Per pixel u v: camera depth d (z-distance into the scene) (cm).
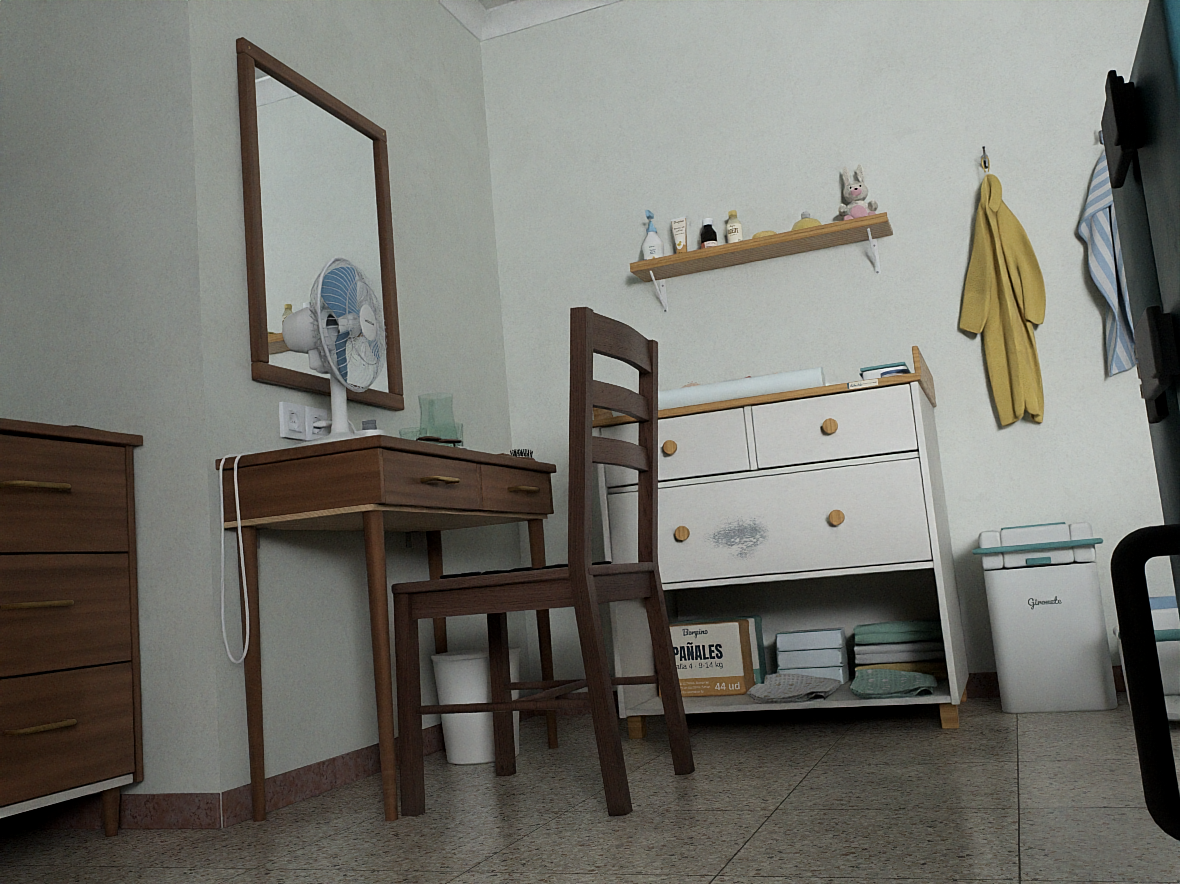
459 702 266.9
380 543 214.0
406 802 210.5
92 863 193.4
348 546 268.2
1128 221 65.8
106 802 216.5
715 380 341.5
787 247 328.0
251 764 219.7
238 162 247.3
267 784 227.5
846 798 191.7
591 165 364.3
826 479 269.2
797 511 271.1
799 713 304.7
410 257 316.9
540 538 287.1
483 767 260.2
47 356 243.9
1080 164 307.6
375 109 309.0
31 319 246.8
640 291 353.6
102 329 238.6
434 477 226.2
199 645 221.0
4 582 196.2
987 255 304.3
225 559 225.9
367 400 280.3
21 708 196.1
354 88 299.6
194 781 218.3
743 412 278.8
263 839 200.8
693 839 172.1
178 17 238.7
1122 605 61.4
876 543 263.3
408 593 215.4
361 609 269.9
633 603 299.7
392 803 207.6
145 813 220.9
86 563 214.1
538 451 361.9
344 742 256.2
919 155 324.4
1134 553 61.2
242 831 209.8
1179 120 46.8
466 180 359.4
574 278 362.8
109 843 209.7
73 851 205.2
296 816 220.0
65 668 206.3
